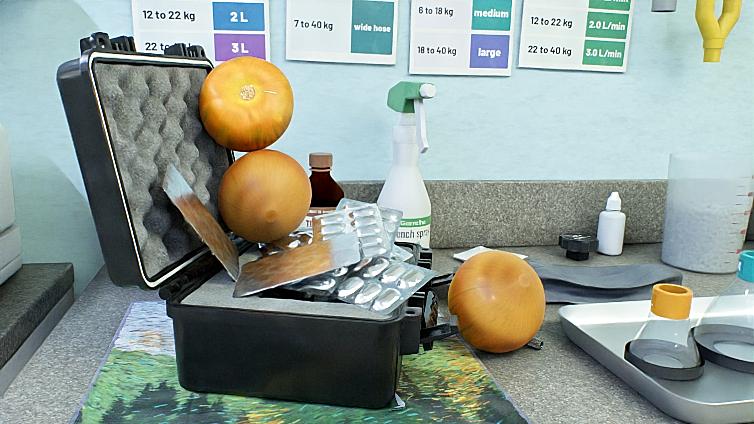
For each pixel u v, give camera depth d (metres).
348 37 0.845
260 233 0.590
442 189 0.901
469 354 0.566
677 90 0.958
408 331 0.474
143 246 0.481
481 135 0.916
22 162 0.808
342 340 0.450
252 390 0.472
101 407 0.460
